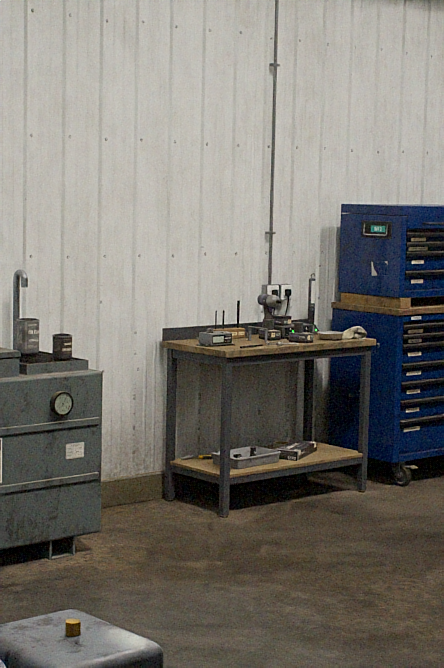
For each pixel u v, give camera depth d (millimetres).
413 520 7368
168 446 7645
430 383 8226
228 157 7858
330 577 6264
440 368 8312
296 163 8202
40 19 6968
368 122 8561
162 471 7733
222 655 5200
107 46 7251
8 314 7017
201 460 7682
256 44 7906
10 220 6968
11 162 6938
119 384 7510
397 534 7064
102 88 7234
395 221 7983
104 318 7406
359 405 8255
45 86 7029
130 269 7486
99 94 7244
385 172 8702
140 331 7571
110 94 7292
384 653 5264
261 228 8060
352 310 8260
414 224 8019
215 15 7697
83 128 7202
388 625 5600
